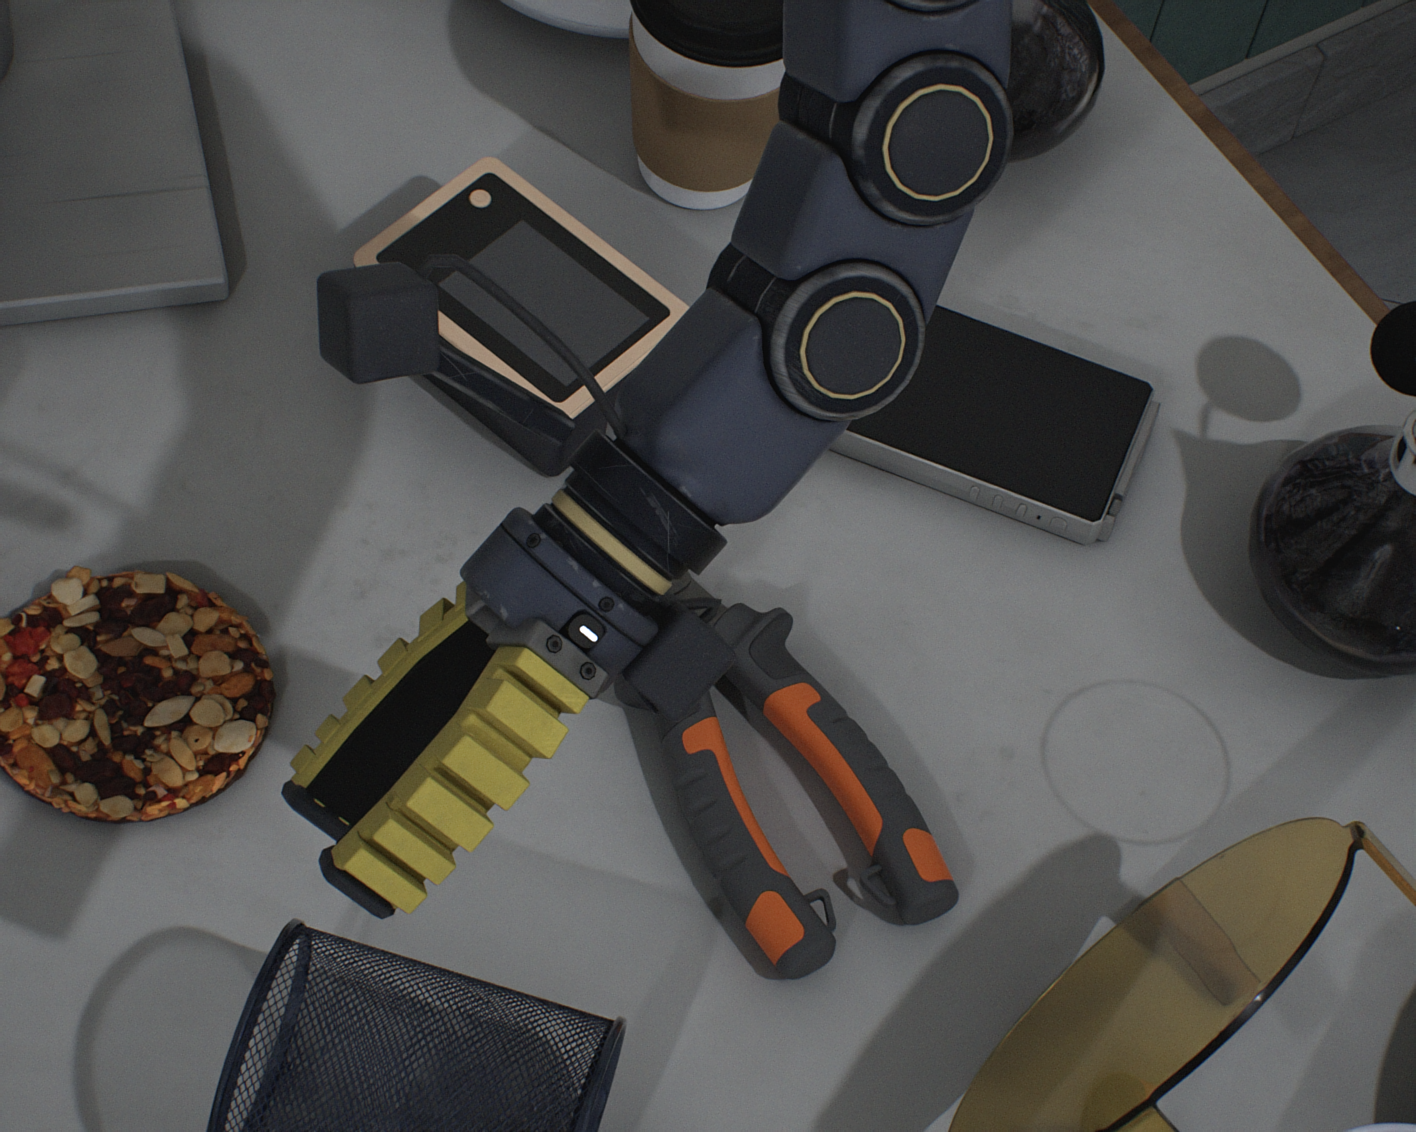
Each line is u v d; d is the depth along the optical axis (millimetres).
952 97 786
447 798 794
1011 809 1018
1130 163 1172
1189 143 1180
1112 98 1188
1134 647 1057
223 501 1048
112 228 1086
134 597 1015
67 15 1136
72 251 1079
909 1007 976
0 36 1099
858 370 804
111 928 961
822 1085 959
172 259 1082
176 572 1032
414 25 1170
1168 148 1178
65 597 1009
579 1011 898
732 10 1050
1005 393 1090
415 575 1041
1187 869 1013
